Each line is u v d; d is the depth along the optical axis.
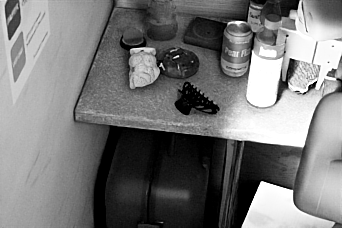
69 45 1.335
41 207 1.258
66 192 1.460
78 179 1.573
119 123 1.438
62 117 1.346
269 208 1.325
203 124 1.417
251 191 2.124
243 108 1.463
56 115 1.295
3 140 0.991
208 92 1.501
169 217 1.631
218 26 1.675
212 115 1.441
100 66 1.558
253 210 1.319
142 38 1.616
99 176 1.856
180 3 1.730
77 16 1.375
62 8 1.247
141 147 1.703
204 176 1.655
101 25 1.640
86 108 1.441
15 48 0.994
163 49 1.621
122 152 1.690
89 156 1.678
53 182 1.331
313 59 1.420
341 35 1.227
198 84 1.521
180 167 1.654
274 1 1.469
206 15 1.744
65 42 1.300
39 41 1.116
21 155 1.092
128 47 1.607
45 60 1.172
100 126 1.785
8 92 0.989
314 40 1.356
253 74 1.402
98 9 1.581
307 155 0.947
